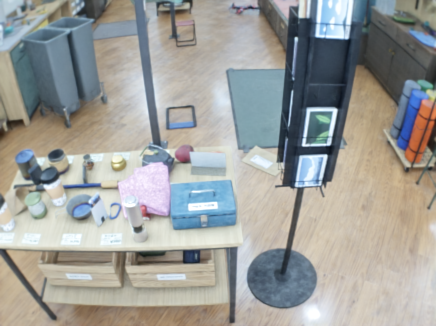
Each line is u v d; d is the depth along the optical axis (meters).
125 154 1.621
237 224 1.311
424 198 2.359
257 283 1.900
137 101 3.381
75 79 3.079
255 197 2.413
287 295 1.834
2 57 2.635
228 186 1.339
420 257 1.976
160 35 4.765
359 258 2.011
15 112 3.033
